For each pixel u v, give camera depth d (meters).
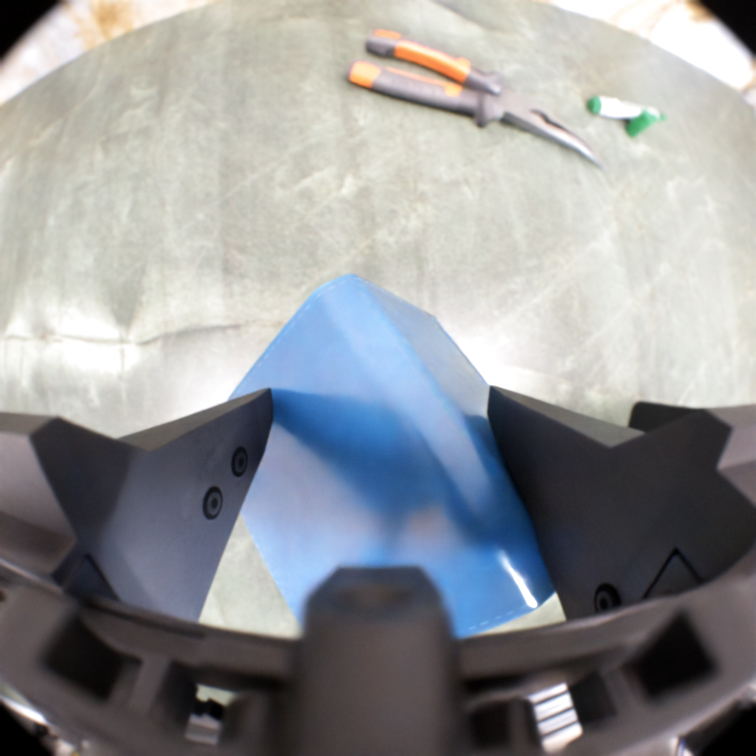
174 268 0.213
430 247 0.228
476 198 0.229
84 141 0.196
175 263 0.213
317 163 0.218
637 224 0.243
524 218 0.233
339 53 0.213
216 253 0.215
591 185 0.238
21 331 0.200
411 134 0.223
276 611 0.231
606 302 0.243
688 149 0.248
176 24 0.194
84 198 0.200
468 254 0.231
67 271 0.203
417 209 0.226
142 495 0.052
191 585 0.063
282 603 0.231
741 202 0.260
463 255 0.230
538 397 0.240
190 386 0.218
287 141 0.215
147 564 0.051
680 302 0.251
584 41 0.232
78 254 0.203
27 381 0.203
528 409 0.082
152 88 0.199
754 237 0.264
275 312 0.221
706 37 0.189
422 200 0.226
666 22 0.196
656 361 0.250
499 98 0.210
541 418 0.077
